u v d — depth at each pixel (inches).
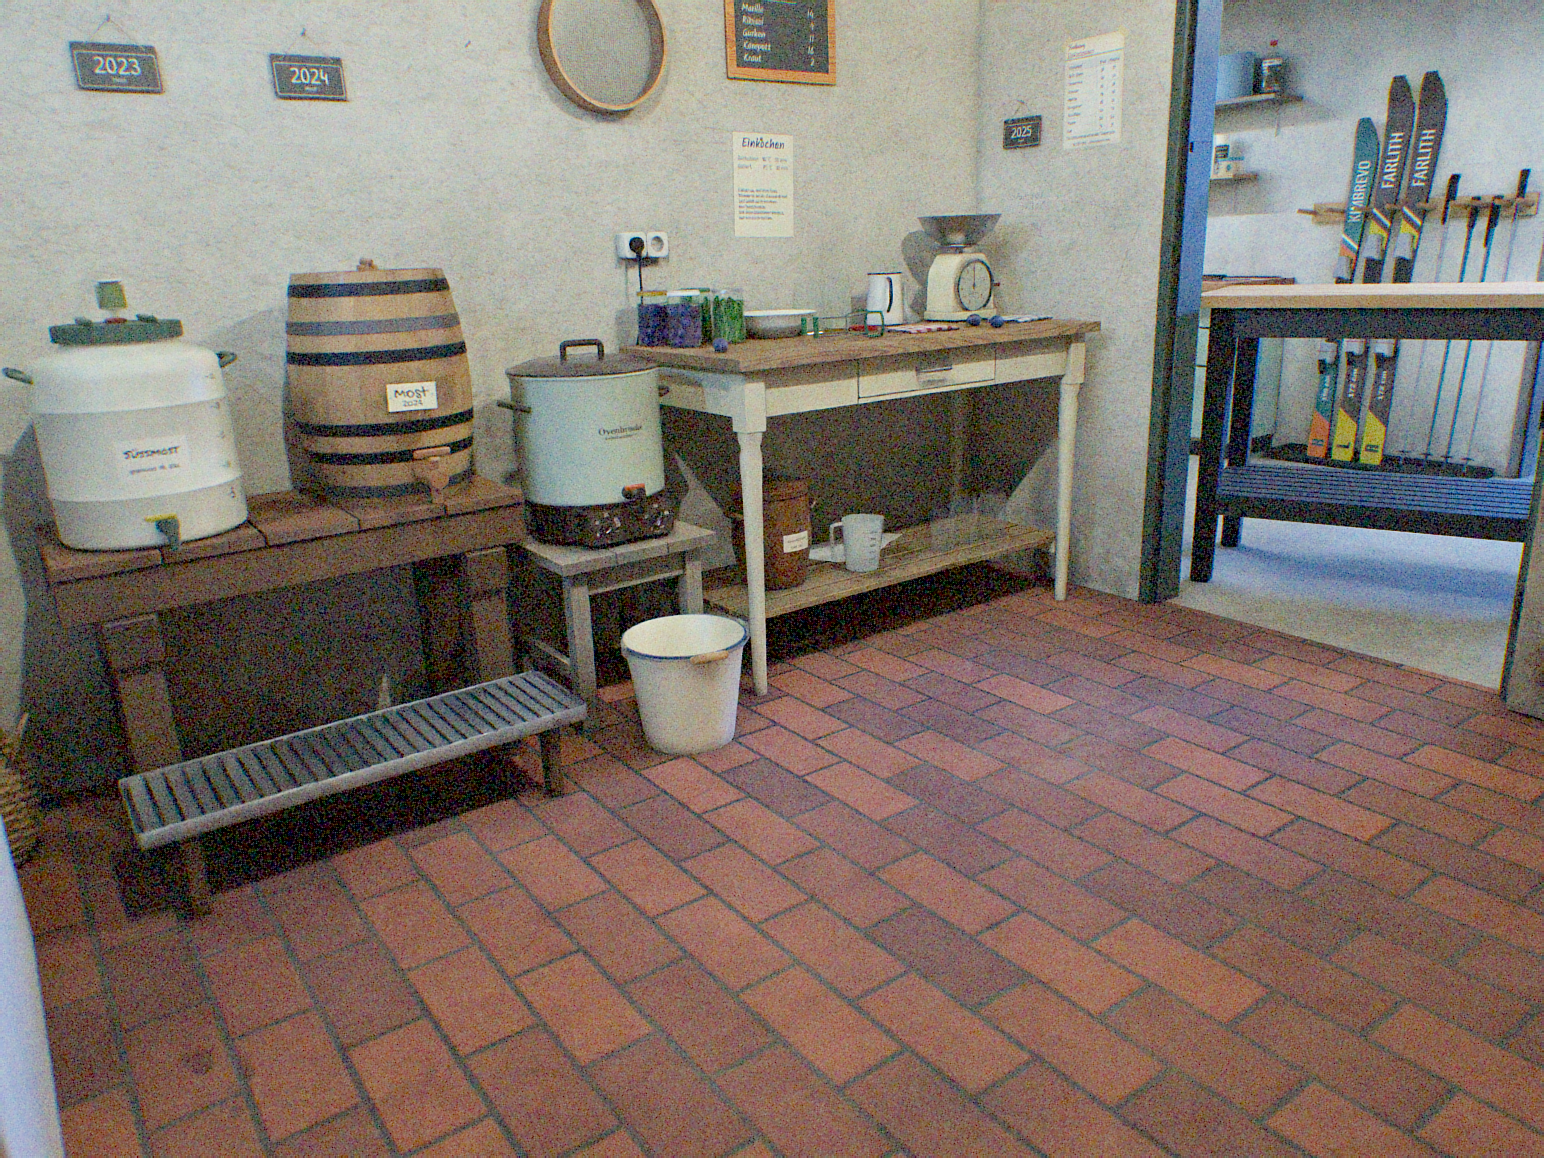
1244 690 108.69
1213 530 139.80
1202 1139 55.34
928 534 138.27
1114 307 130.47
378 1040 64.49
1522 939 69.74
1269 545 157.62
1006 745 98.85
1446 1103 57.03
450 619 108.47
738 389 102.64
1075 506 141.08
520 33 105.34
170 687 99.52
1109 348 132.17
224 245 94.51
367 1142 57.08
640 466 102.45
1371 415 203.59
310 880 81.40
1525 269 184.68
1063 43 128.94
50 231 87.18
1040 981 67.48
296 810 91.85
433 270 91.11
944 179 140.42
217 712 102.36
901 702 108.84
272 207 96.05
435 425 91.36
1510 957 68.09
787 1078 60.39
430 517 91.74
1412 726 99.64
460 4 101.58
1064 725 102.43
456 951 72.47
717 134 120.03
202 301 94.44
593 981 69.00
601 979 69.16
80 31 85.59
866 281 136.53
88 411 77.24
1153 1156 54.43
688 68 116.35
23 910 69.89
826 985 67.83
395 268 103.21
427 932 74.62
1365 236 204.20
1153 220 124.06
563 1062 62.20
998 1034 63.13
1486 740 96.45
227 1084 61.47
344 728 88.44
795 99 124.89
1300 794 88.47
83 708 95.76
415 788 94.90
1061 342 127.20
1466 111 187.06
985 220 129.54
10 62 83.50
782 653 123.01
